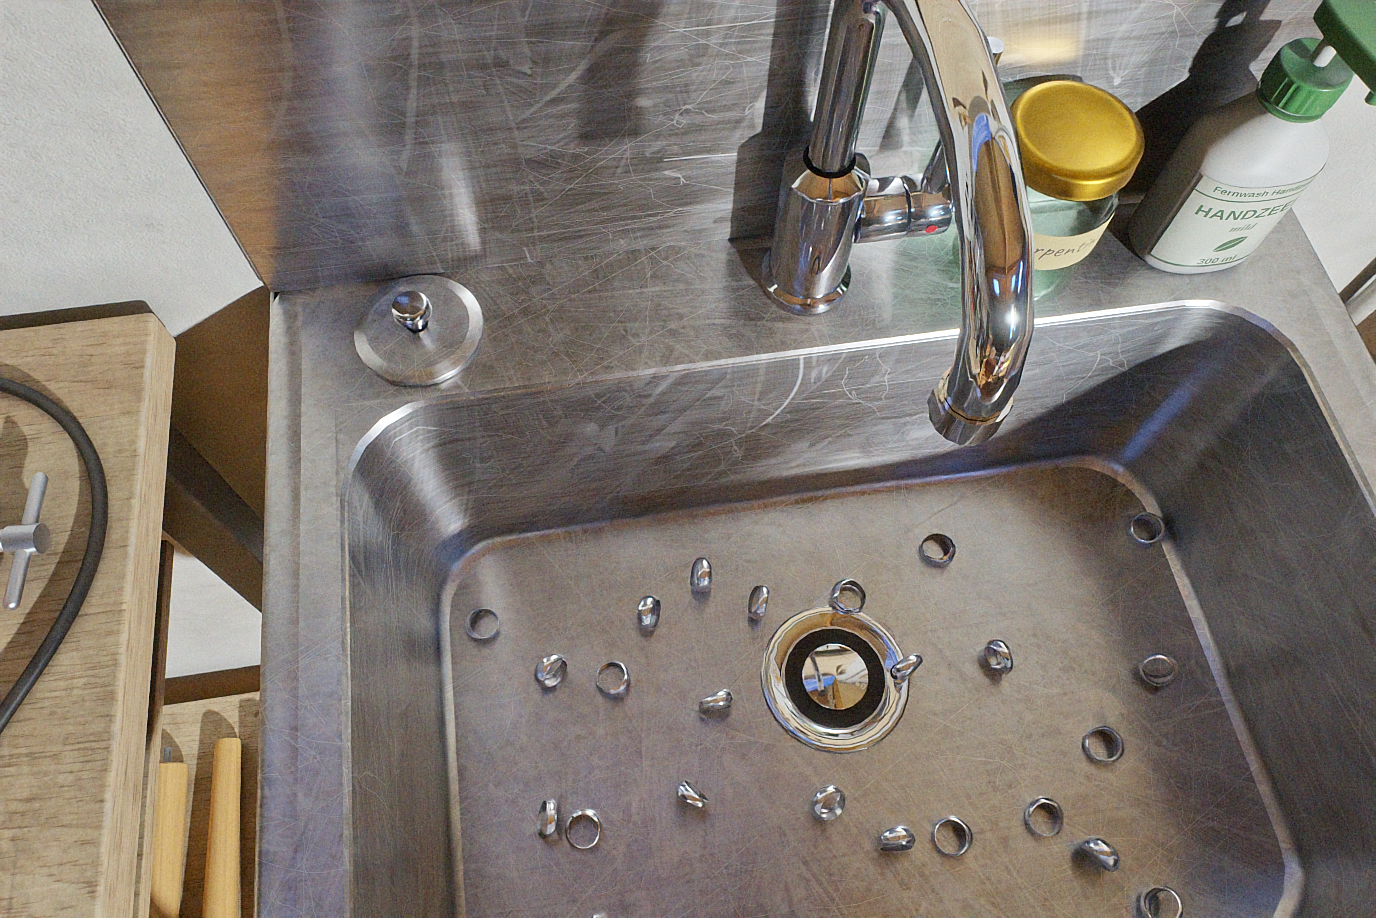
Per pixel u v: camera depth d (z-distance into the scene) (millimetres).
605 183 508
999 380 311
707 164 507
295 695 450
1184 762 600
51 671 453
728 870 571
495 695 613
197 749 1069
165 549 650
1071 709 614
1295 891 568
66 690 450
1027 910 563
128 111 438
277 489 493
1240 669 608
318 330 537
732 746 601
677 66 448
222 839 1003
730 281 554
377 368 520
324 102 435
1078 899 566
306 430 510
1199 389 602
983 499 675
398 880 477
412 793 521
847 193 470
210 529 655
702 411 567
